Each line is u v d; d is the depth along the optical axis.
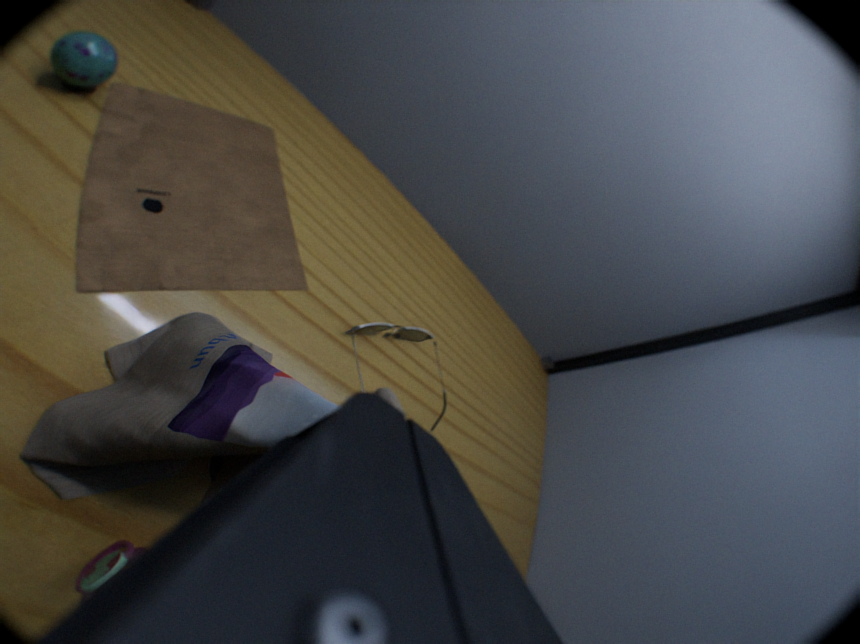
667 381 0.599
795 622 0.164
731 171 0.342
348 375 0.330
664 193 0.415
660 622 0.272
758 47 0.190
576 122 0.373
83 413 0.111
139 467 0.158
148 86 0.216
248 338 0.258
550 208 0.503
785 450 0.344
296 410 0.081
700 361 0.577
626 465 0.522
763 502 0.315
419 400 0.403
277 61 0.372
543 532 0.510
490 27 0.287
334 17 0.303
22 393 0.119
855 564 0.165
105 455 0.104
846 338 0.366
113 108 0.185
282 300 0.297
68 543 0.107
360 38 0.329
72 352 0.149
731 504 0.347
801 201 0.322
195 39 0.269
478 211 0.547
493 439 0.510
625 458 0.535
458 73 0.355
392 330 0.409
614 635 0.290
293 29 0.323
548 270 0.610
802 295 0.442
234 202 0.280
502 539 0.436
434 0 0.267
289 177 0.350
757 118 0.265
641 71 0.281
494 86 0.360
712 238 0.441
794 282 0.431
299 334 0.300
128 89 0.196
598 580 0.380
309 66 0.376
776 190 0.331
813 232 0.348
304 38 0.335
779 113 0.245
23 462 0.107
